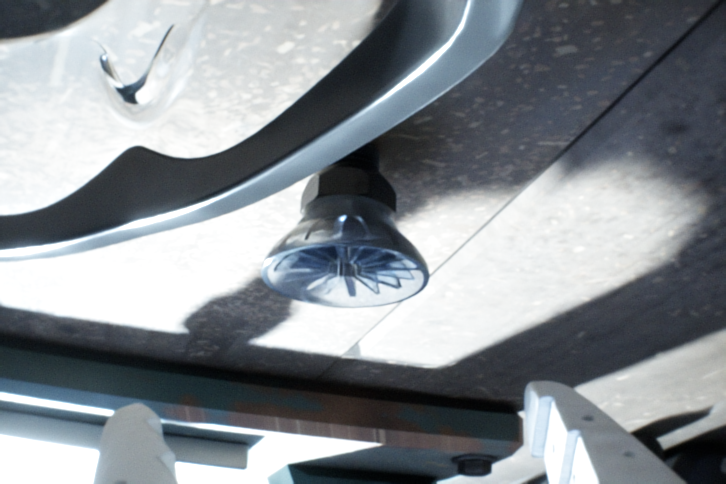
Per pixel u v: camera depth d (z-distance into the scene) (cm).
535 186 22.6
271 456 40.6
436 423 38.0
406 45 10.5
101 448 12.3
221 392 35.6
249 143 12.8
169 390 35.0
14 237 15.3
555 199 22.7
